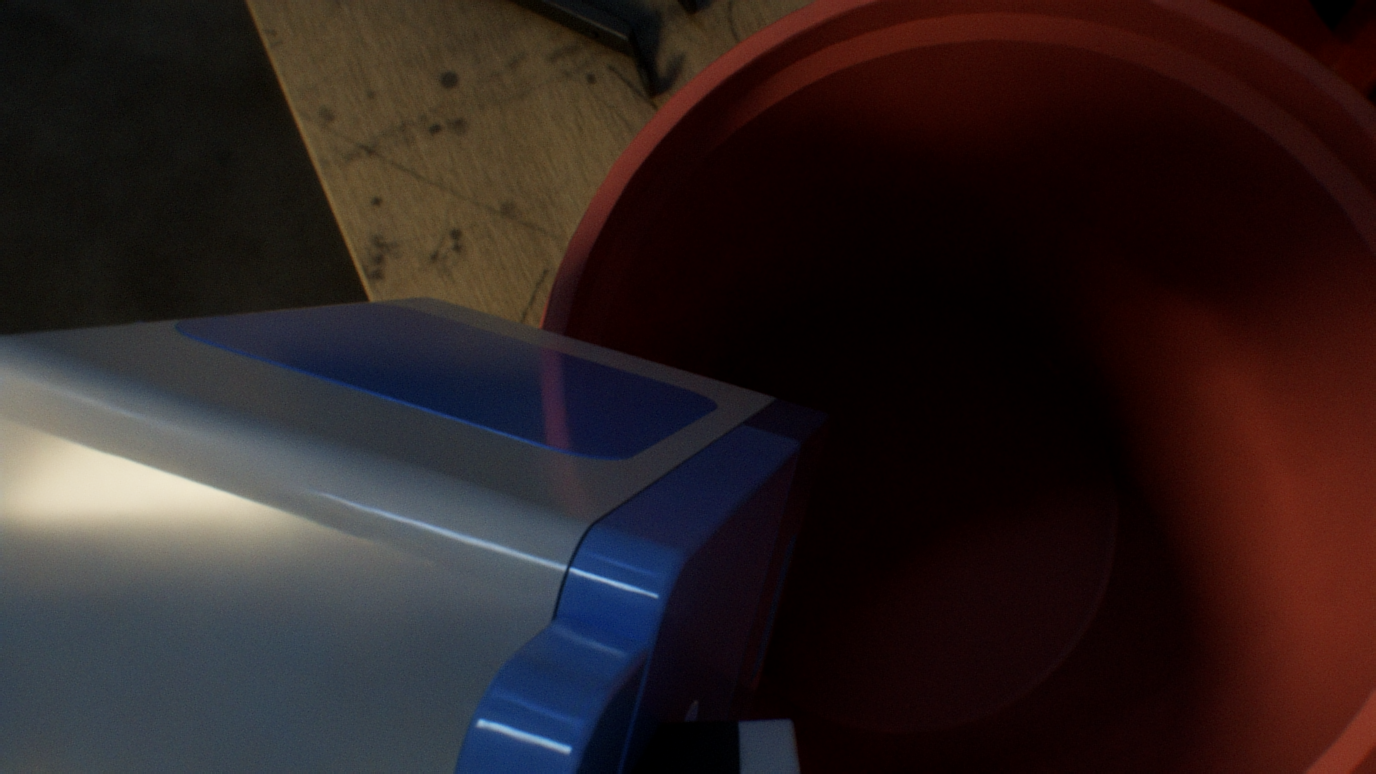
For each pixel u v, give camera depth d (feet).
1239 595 1.000
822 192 1.031
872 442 1.366
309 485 0.343
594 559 0.331
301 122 1.462
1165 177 0.923
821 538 1.350
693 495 0.398
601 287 0.786
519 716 0.282
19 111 4.632
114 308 4.494
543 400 0.475
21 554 0.363
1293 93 0.770
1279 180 0.828
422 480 0.346
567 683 0.290
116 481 0.354
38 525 0.361
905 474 1.359
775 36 0.762
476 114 1.457
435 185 1.444
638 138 0.753
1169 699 1.000
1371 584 0.808
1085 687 1.195
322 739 0.348
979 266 1.253
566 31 1.472
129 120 4.615
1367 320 0.820
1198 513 1.127
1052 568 1.339
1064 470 1.356
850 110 0.887
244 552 0.347
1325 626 0.843
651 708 0.349
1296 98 0.772
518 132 1.452
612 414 0.482
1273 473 0.983
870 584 1.340
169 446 0.350
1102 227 1.050
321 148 1.455
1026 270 1.214
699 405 0.545
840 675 1.325
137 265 4.520
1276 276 0.901
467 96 1.462
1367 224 0.786
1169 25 0.778
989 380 1.375
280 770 0.352
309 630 0.345
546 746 0.278
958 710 1.316
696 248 0.938
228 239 4.528
